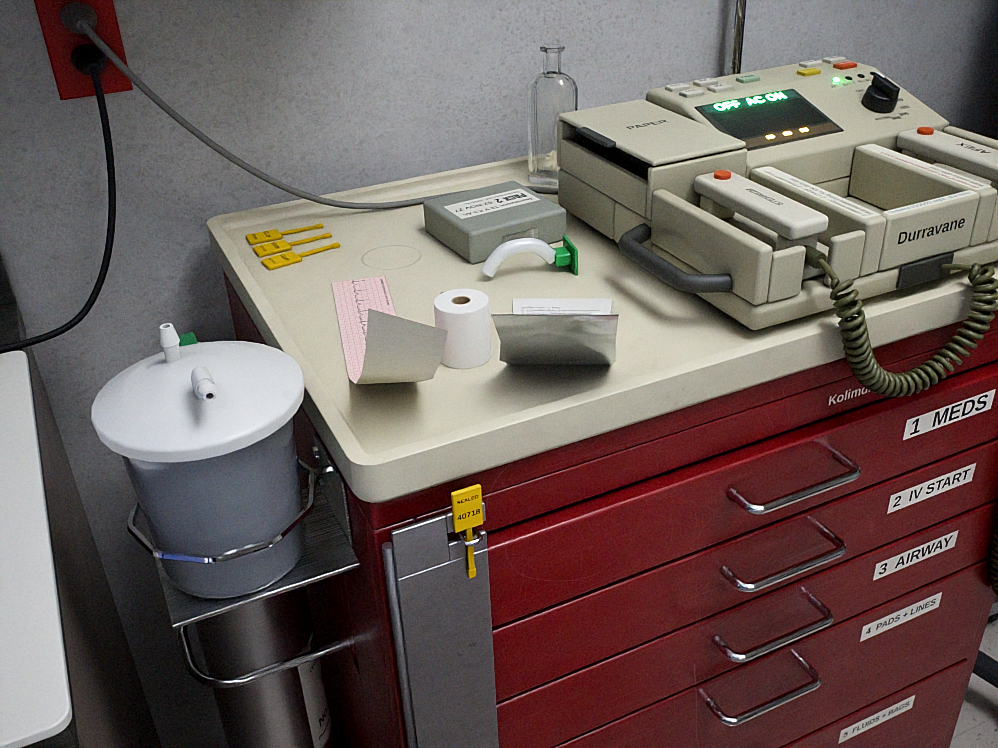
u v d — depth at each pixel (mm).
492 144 1205
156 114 1021
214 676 938
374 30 1079
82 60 930
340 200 1090
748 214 817
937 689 1149
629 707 894
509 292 888
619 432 744
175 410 635
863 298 826
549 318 674
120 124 1010
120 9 962
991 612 1754
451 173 1135
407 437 694
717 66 1297
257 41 1031
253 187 1100
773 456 819
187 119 1036
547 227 965
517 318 676
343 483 731
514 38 1155
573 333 691
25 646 592
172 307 1123
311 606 1114
